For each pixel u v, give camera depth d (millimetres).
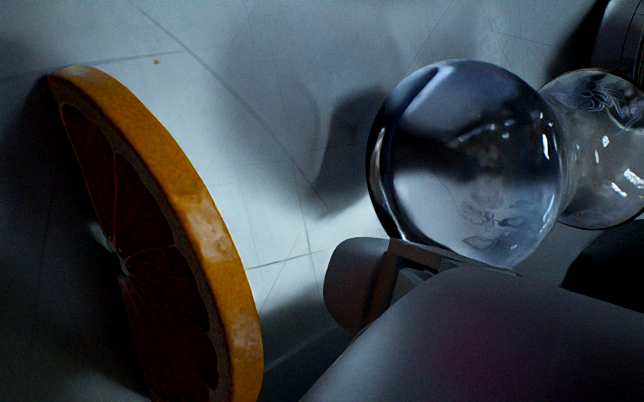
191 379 170
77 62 164
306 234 227
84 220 175
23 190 163
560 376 50
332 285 164
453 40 250
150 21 173
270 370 232
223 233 141
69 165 169
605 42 294
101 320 185
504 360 52
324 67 214
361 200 240
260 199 210
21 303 170
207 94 189
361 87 226
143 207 149
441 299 65
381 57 228
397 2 227
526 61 282
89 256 179
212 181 197
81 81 151
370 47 224
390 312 64
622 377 52
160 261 154
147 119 144
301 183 220
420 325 58
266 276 220
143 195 146
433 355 52
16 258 166
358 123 229
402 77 237
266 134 206
